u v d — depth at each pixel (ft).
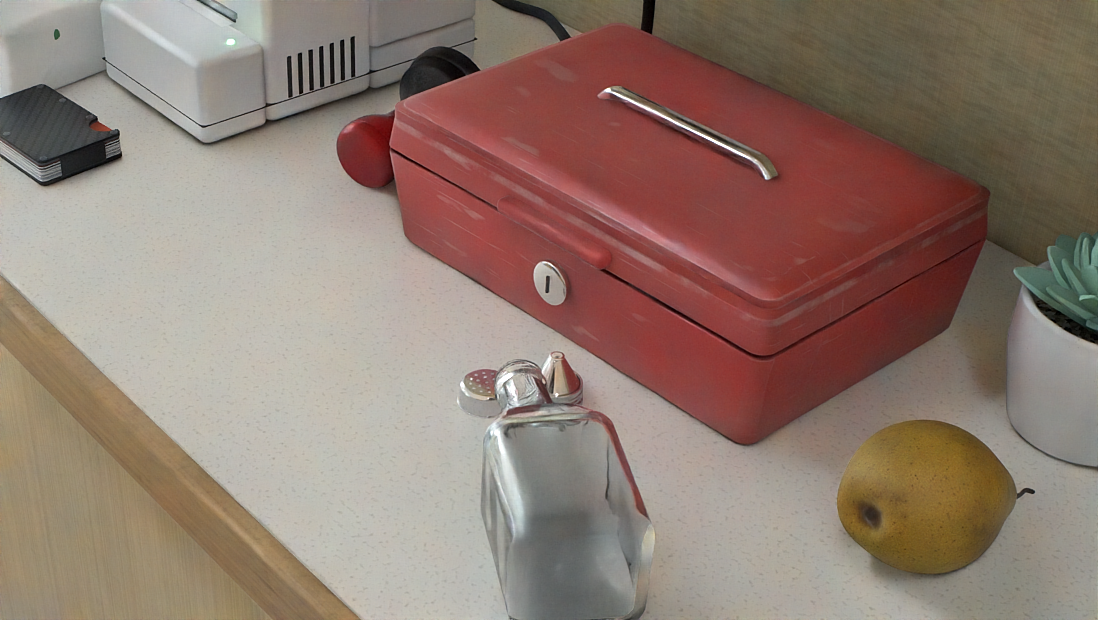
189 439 2.493
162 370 2.633
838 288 2.345
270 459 2.450
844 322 2.391
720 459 2.423
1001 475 2.118
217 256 2.894
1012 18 2.684
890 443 2.140
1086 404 2.295
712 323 2.351
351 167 3.046
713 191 2.483
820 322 2.348
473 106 2.716
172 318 2.747
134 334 2.714
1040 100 2.700
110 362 2.654
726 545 2.276
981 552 2.133
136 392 2.589
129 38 3.279
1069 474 2.374
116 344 2.693
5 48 3.300
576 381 2.509
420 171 2.762
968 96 2.820
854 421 2.485
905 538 2.101
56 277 2.857
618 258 2.460
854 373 2.516
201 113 3.149
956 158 2.893
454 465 2.428
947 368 2.585
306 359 2.645
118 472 2.832
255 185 3.086
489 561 2.265
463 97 2.742
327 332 2.703
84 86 3.436
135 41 3.261
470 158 2.651
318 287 2.808
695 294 2.361
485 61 3.477
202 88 3.116
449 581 2.236
